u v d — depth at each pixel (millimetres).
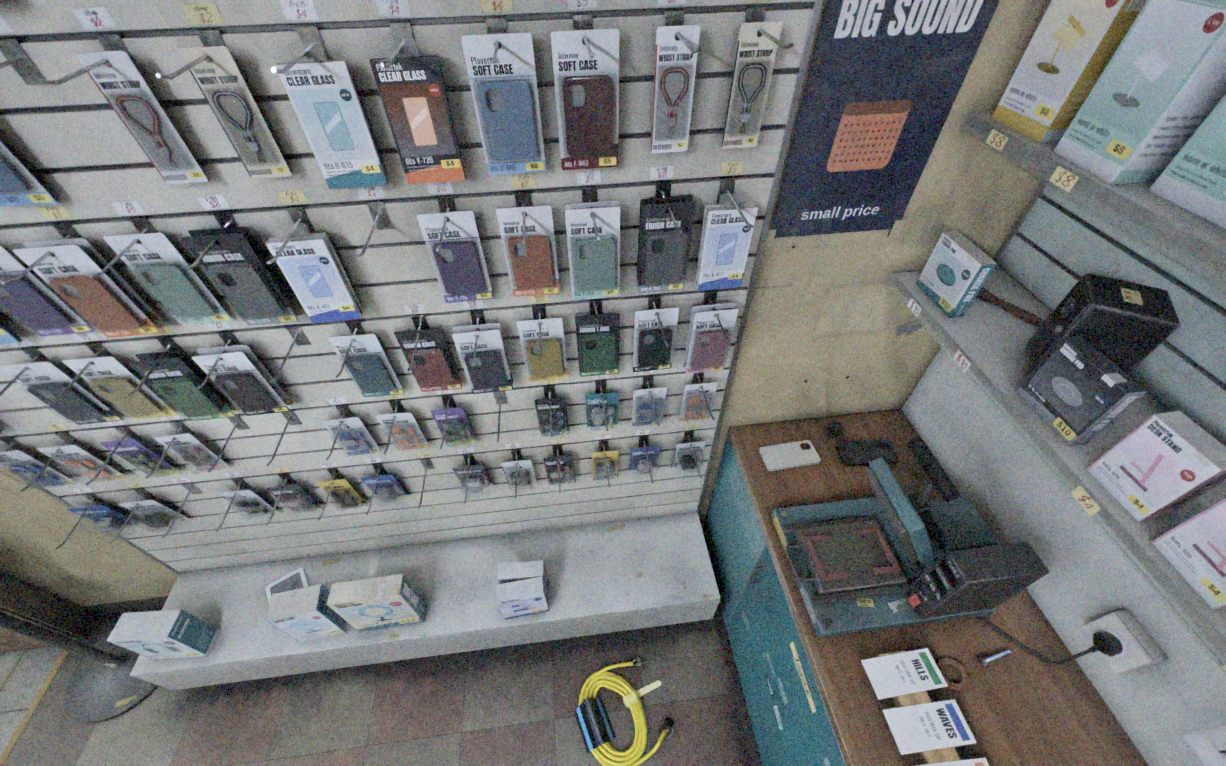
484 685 1698
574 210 846
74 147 738
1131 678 927
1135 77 627
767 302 1145
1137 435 673
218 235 803
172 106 716
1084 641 1010
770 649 1302
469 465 1392
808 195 955
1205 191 596
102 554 1580
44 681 1726
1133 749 929
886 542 1153
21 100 689
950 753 905
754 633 1423
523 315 1064
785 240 1028
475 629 1546
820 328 1227
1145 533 674
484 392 1155
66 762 1567
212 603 1613
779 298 1140
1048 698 987
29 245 801
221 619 1578
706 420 1412
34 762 1568
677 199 877
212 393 1055
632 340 1154
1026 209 1037
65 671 1747
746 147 857
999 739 942
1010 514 1158
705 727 1606
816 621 1064
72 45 653
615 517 1764
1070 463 753
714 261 956
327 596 1466
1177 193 623
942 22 768
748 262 1033
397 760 1559
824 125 861
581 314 1080
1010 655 1041
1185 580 629
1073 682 1006
